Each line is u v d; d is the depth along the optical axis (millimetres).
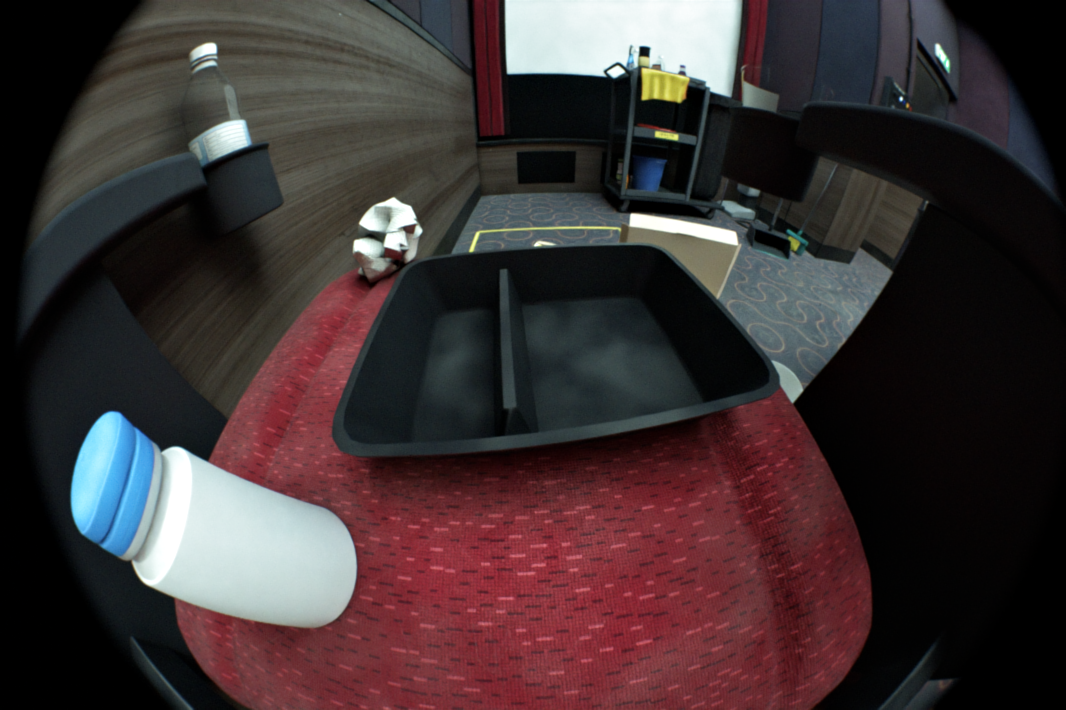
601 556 95
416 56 621
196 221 148
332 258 427
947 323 64
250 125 183
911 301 90
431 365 171
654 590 82
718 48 1375
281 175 269
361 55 361
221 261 194
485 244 1334
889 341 110
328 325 204
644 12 1228
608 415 145
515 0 1162
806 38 791
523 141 1810
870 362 126
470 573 89
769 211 1844
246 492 53
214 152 118
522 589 85
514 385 116
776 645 55
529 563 93
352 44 317
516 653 66
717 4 1065
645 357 176
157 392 90
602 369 169
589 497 115
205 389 172
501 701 50
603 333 194
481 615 76
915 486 74
